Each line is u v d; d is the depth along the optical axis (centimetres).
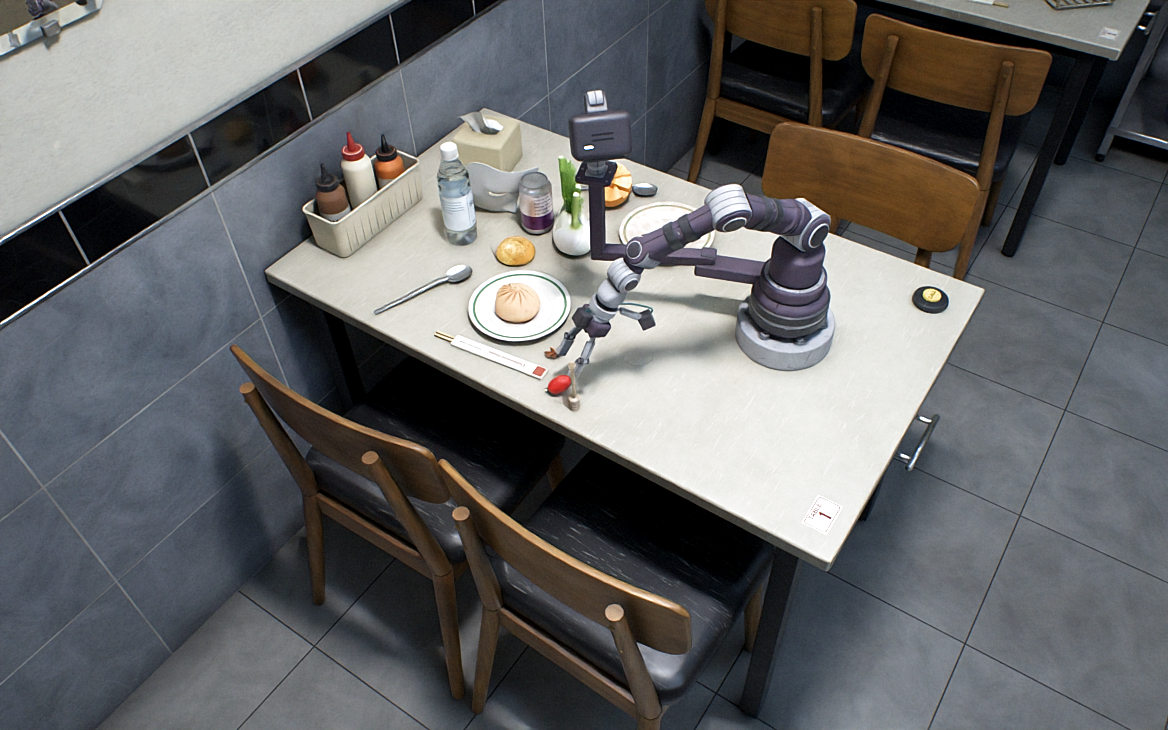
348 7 175.8
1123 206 307.1
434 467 147.2
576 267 181.1
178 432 181.8
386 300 176.0
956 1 251.9
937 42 229.2
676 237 136.2
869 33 239.8
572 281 178.3
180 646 208.3
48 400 154.4
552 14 230.7
